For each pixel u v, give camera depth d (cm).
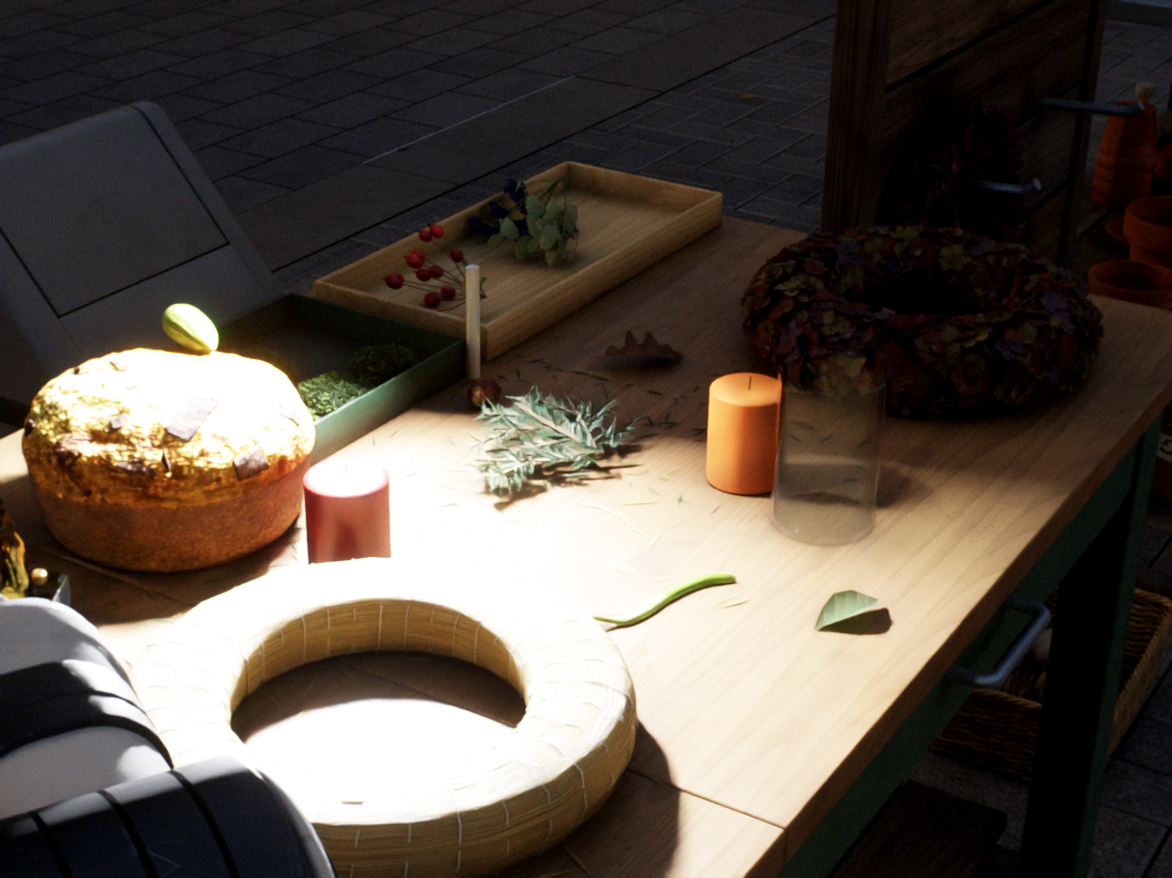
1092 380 164.4
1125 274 308.8
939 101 216.4
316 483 127.8
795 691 120.4
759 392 142.6
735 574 132.5
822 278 169.9
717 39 587.4
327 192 451.3
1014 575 136.5
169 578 131.6
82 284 199.4
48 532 137.1
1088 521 165.5
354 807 100.6
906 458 150.2
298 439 134.1
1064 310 161.3
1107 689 188.8
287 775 103.1
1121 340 172.5
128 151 211.5
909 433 154.3
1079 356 160.5
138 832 33.8
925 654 124.5
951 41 215.0
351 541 128.0
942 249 174.7
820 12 621.4
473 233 192.3
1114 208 373.2
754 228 197.5
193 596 129.5
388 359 160.2
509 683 118.1
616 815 108.7
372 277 179.3
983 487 146.0
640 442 152.0
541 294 170.6
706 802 109.9
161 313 204.9
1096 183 373.3
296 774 103.2
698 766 113.0
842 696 120.0
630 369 164.8
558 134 496.4
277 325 169.3
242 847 33.9
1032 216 257.2
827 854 125.7
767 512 141.8
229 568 132.9
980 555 136.5
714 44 581.9
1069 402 160.2
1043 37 242.6
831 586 132.2
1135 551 184.2
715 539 137.9
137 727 39.2
